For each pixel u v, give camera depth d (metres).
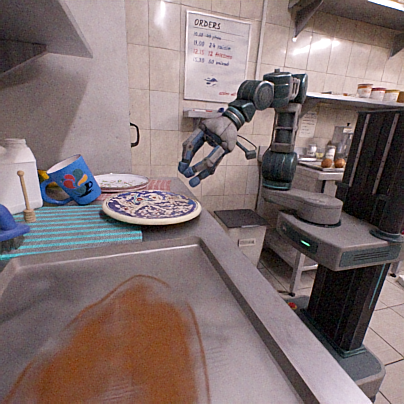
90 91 0.827
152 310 0.280
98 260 0.373
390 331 1.387
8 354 0.219
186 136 1.710
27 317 0.260
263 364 0.224
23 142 0.515
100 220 0.517
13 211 0.514
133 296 0.301
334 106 1.992
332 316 0.987
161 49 1.488
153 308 0.283
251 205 2.069
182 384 0.202
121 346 0.233
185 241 0.429
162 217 0.494
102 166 0.917
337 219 0.769
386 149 0.752
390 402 1.018
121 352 0.227
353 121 2.099
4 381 0.197
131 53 1.449
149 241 0.407
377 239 0.688
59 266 0.352
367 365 0.910
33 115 0.801
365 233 0.725
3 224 0.366
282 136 0.819
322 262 0.677
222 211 1.896
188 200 0.627
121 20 0.788
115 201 0.565
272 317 0.284
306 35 1.729
